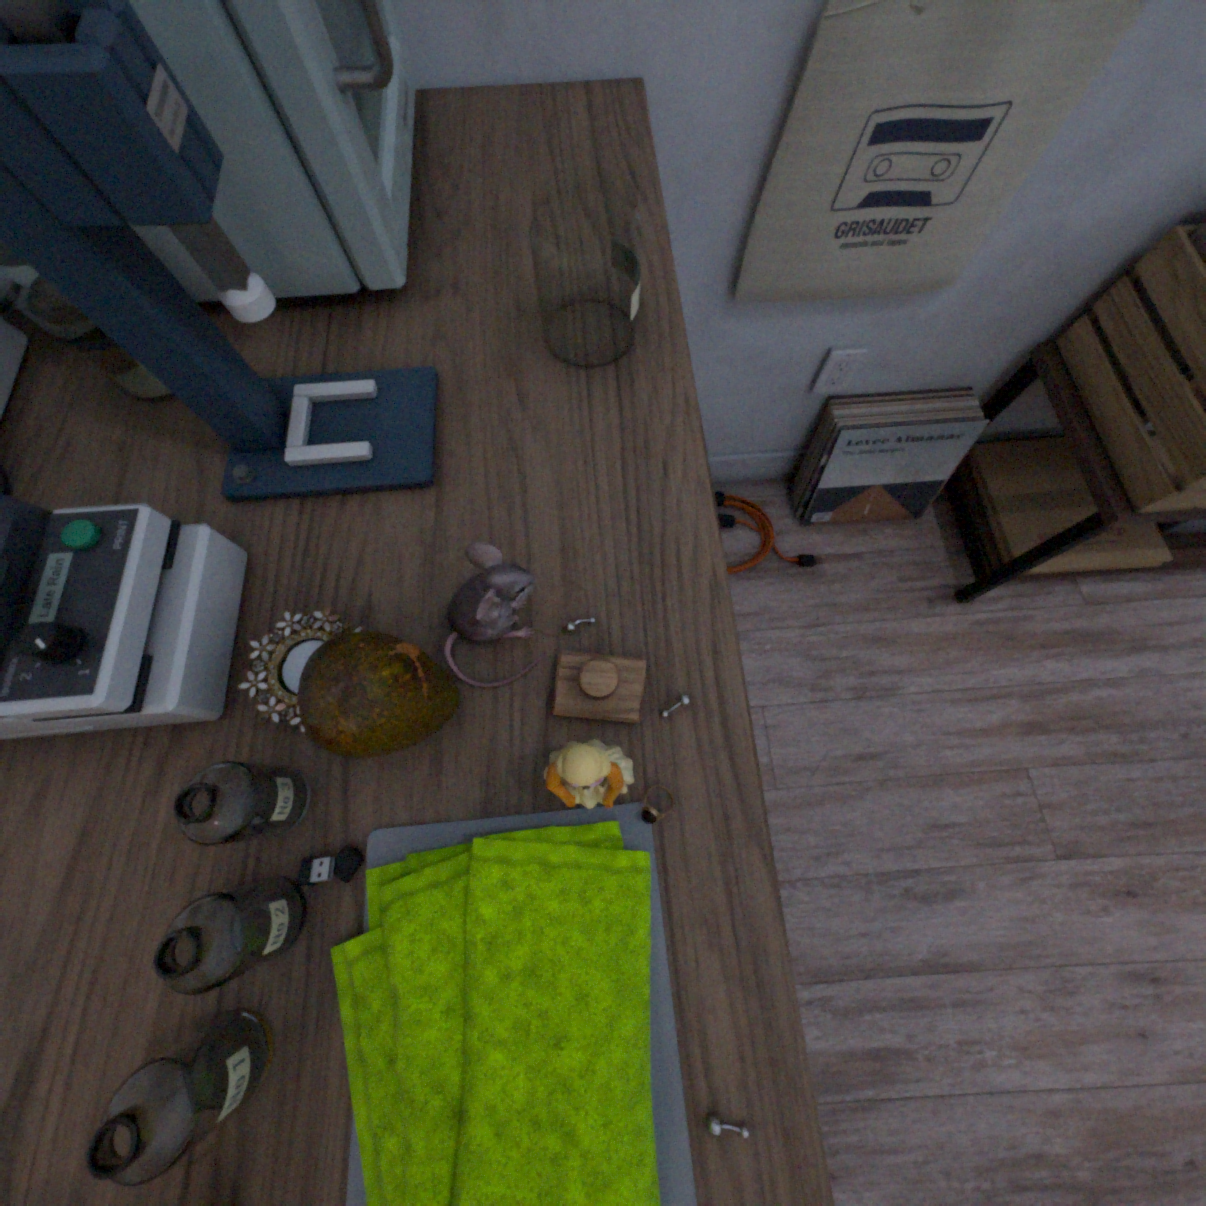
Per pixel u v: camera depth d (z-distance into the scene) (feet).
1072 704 4.124
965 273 2.994
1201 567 4.095
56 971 1.068
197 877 1.117
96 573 1.054
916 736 4.053
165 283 1.049
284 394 1.471
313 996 1.046
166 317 1.043
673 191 2.457
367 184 1.332
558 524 1.382
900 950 3.593
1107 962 3.573
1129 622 4.338
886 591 4.442
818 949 3.597
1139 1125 3.307
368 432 1.427
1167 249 2.787
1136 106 2.324
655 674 1.252
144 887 1.113
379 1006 1.004
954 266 2.834
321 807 1.160
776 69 2.076
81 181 0.796
